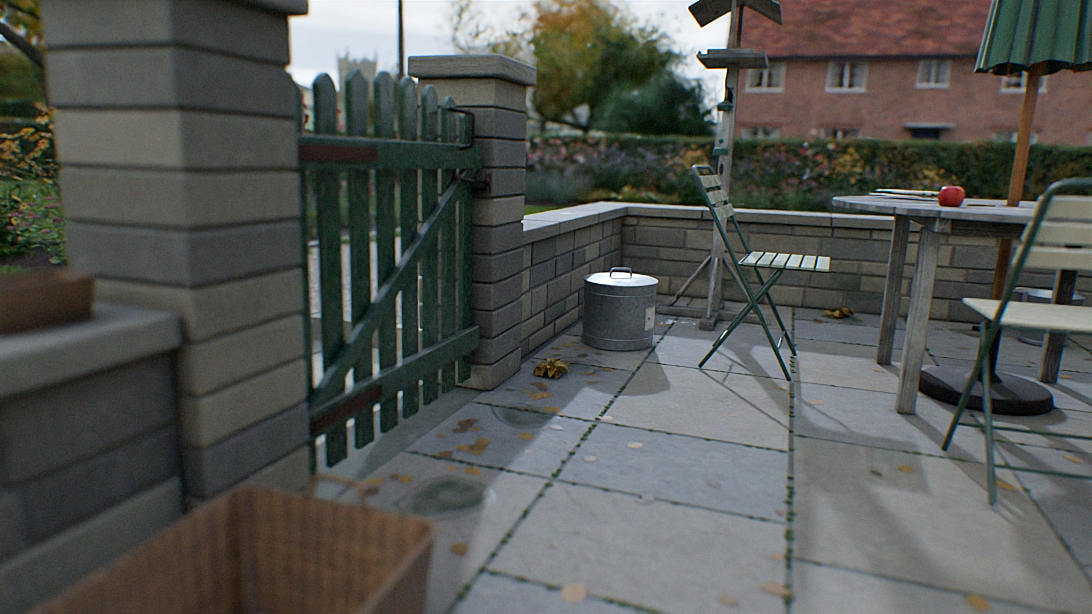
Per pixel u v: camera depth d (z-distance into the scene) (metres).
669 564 1.476
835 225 4.008
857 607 1.351
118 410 1.140
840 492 1.825
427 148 1.978
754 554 1.524
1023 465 2.027
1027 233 1.621
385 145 1.775
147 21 1.124
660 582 1.412
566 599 1.347
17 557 1.017
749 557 1.512
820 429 2.258
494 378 2.537
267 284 1.378
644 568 1.459
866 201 2.540
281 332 1.430
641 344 3.129
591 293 3.127
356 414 1.769
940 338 3.522
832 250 4.066
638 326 3.100
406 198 1.958
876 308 4.043
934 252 2.297
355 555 1.202
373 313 1.809
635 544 1.549
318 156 1.523
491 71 2.269
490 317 2.467
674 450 2.059
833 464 1.996
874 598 1.381
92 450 1.103
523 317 2.897
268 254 1.368
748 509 1.721
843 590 1.404
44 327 1.068
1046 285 3.729
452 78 2.352
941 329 3.712
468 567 1.443
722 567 1.471
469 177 2.265
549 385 2.612
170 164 1.166
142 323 1.139
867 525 1.661
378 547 1.187
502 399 2.447
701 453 2.044
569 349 3.115
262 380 1.390
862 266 4.023
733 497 1.780
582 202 10.474
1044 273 3.732
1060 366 3.077
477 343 2.439
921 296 2.334
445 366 2.298
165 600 1.093
